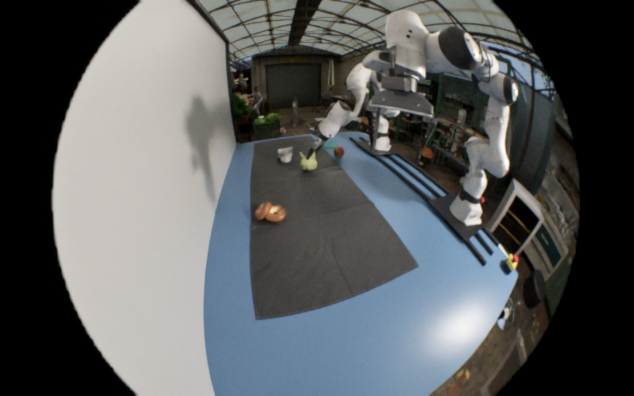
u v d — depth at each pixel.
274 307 0.392
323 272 0.486
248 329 0.331
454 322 0.290
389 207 0.726
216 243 0.555
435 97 3.606
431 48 0.176
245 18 1.862
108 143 0.102
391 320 0.350
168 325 0.176
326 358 0.281
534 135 0.988
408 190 0.836
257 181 0.893
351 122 0.791
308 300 0.414
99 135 0.072
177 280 0.284
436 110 2.179
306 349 0.301
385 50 0.204
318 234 0.608
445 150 2.395
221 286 0.424
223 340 0.289
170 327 0.179
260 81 6.858
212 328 0.310
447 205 0.693
